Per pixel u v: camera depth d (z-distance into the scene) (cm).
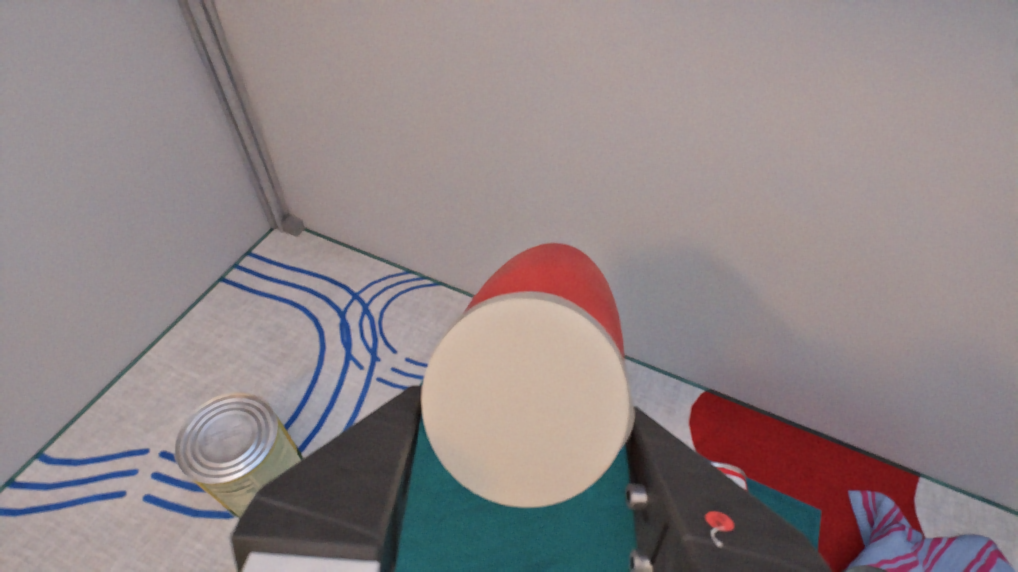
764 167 38.8
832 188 37.8
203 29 50.0
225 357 59.1
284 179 65.5
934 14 28.9
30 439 50.9
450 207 56.2
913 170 34.8
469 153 49.7
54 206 45.4
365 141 54.5
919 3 28.8
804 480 53.7
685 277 49.4
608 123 41.5
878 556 47.5
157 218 54.8
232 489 42.7
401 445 12.6
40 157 43.2
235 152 61.1
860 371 48.6
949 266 38.3
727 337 52.7
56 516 48.6
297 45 49.3
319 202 65.8
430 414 13.6
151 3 46.9
